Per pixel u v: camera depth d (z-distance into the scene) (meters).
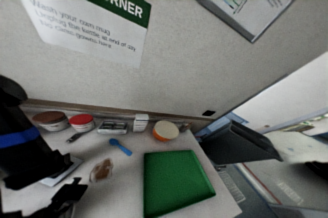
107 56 0.285
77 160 0.294
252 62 0.380
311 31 0.313
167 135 0.449
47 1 0.188
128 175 0.307
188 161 0.425
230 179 1.154
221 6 0.230
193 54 0.319
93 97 0.411
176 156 0.430
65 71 0.305
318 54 0.395
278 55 0.371
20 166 0.160
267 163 1.680
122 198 0.255
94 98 0.416
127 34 0.249
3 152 0.144
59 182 0.246
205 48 0.309
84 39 0.244
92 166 0.300
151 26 0.244
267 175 1.409
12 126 0.144
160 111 0.579
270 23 0.273
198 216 0.268
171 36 0.268
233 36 0.291
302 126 3.812
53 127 0.343
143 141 0.454
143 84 0.392
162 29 0.252
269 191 1.168
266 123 1.195
